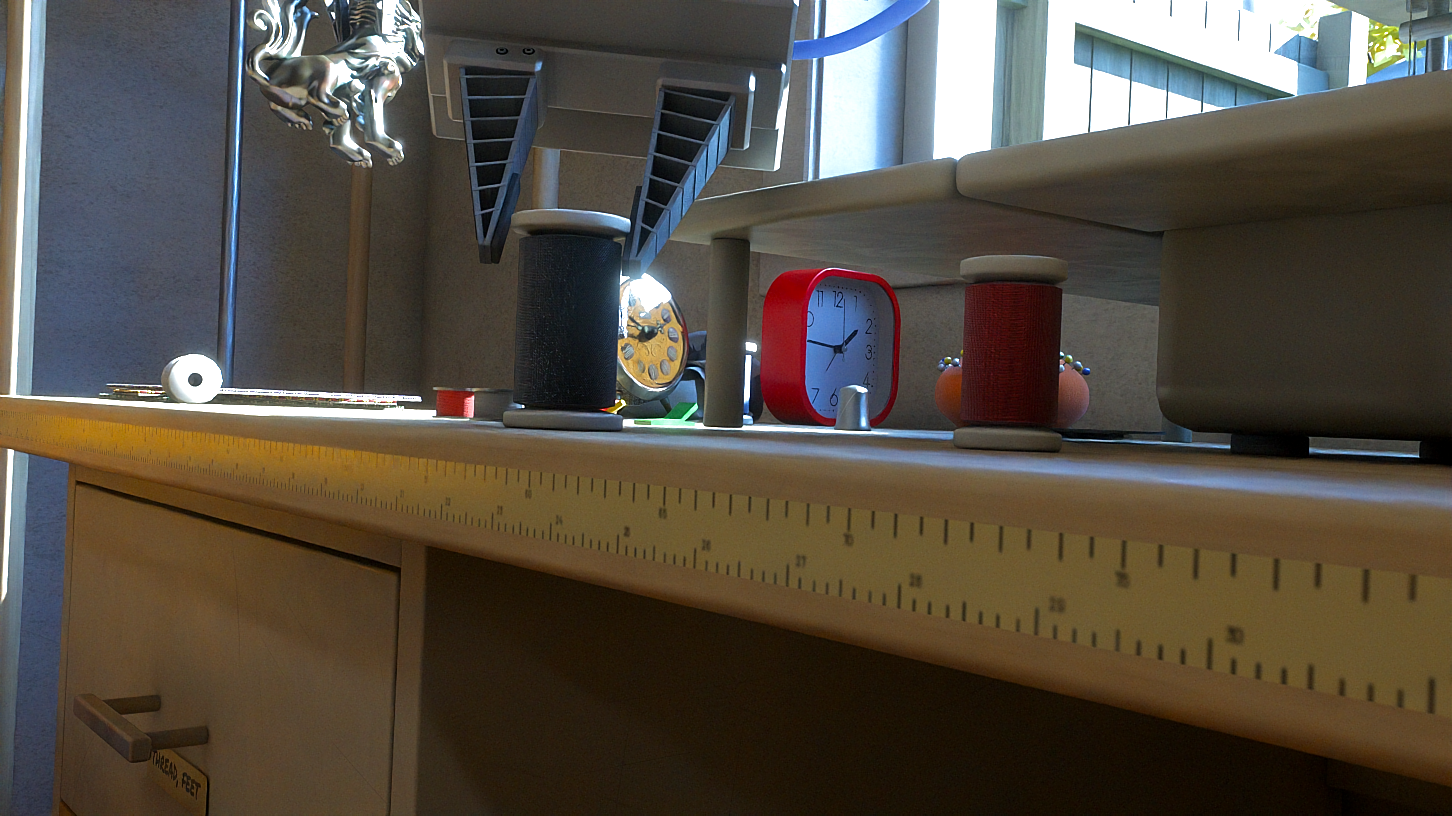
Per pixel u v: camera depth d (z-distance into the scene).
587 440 0.272
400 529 0.337
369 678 0.445
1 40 1.497
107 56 1.564
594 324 0.343
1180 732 0.669
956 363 0.688
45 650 1.536
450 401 0.491
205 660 0.582
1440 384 0.340
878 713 0.539
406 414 0.592
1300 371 0.369
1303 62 3.487
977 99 1.247
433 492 0.322
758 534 0.224
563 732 0.448
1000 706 0.585
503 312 1.631
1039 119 2.720
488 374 1.655
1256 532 0.154
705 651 0.484
